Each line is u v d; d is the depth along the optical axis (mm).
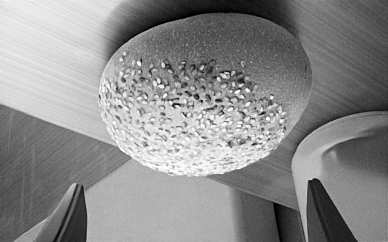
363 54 235
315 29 220
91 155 878
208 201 665
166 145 208
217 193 659
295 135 279
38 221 934
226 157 218
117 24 209
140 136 209
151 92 197
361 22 219
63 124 255
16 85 231
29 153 1032
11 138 1107
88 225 829
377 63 240
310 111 264
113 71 206
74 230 159
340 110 266
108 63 211
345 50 232
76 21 206
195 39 193
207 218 658
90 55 221
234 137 208
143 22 209
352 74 245
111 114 212
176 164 219
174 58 193
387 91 257
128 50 202
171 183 723
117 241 767
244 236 619
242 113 199
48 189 942
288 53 202
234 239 619
